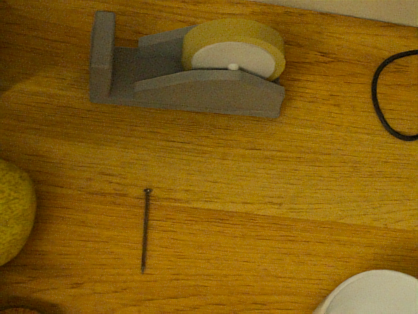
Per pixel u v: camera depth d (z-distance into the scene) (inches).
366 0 30.50
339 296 22.95
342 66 29.88
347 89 29.44
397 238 27.04
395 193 27.85
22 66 26.75
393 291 23.73
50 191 24.95
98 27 25.08
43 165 25.29
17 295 23.24
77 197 25.06
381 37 30.97
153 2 29.22
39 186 24.94
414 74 30.50
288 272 25.55
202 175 26.43
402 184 28.08
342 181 27.57
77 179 25.34
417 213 27.68
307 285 25.49
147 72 27.24
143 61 27.41
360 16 31.53
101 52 24.68
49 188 24.98
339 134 28.44
